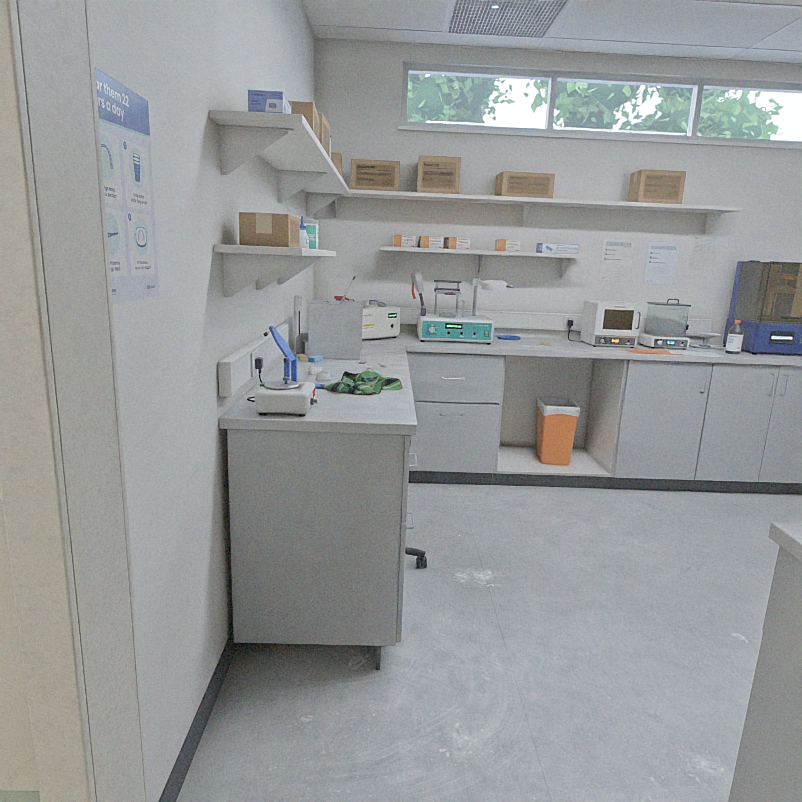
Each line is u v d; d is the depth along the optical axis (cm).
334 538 198.7
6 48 49.3
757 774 129.1
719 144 392.3
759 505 375.8
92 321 64.1
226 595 205.2
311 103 211.4
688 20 323.5
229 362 184.0
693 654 227.3
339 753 175.4
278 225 185.2
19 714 66.0
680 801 164.3
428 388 367.5
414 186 396.2
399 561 201.6
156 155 132.0
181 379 152.9
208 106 167.3
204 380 172.2
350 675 208.2
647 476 384.4
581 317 414.9
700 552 309.8
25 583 60.8
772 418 377.0
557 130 393.8
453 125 391.7
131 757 78.3
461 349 360.2
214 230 176.9
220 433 190.8
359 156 391.0
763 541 325.6
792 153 396.5
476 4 313.6
